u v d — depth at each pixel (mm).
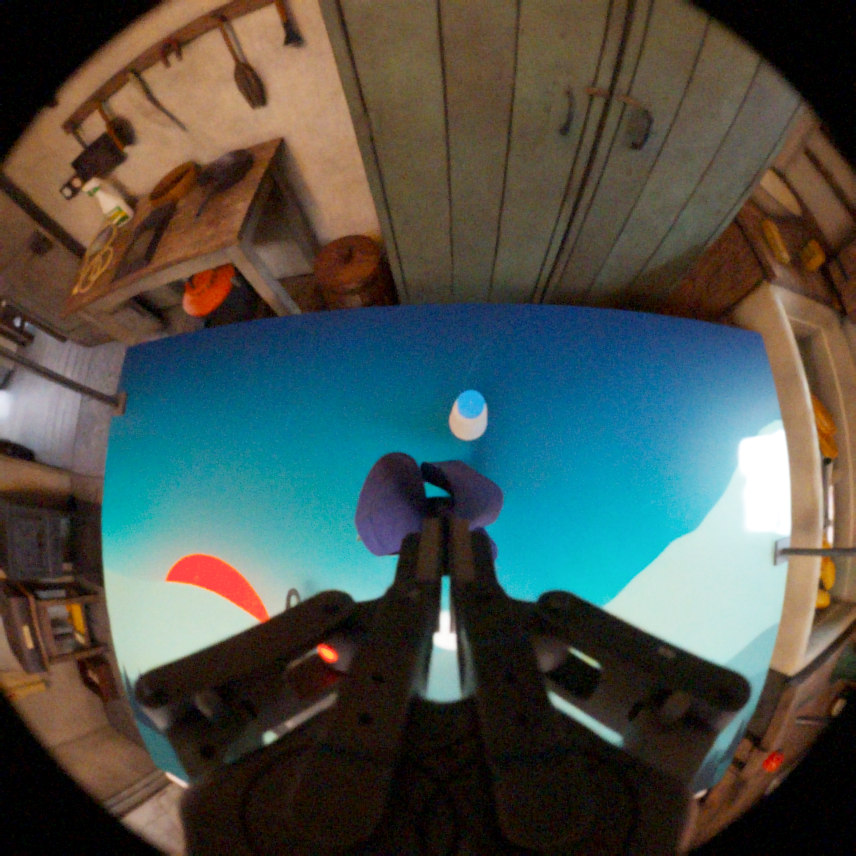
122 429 643
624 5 137
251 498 581
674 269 805
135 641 521
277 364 636
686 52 176
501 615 70
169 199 729
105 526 591
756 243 549
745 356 566
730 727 358
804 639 339
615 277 899
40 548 895
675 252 731
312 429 600
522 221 721
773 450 513
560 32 237
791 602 430
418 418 590
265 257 1422
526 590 514
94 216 804
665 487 528
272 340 649
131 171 695
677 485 526
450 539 105
